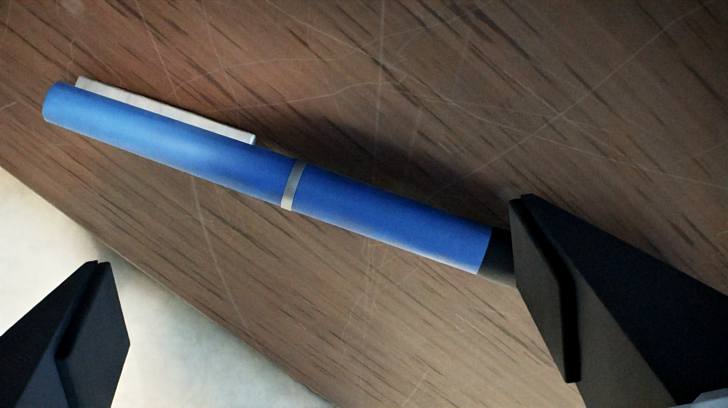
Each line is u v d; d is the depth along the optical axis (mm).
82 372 126
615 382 108
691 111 158
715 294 106
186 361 274
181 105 197
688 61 151
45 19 190
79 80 196
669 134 163
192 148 191
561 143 173
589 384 121
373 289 224
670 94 157
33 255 256
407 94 176
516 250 151
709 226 176
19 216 258
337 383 262
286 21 171
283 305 241
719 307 103
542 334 139
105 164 220
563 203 184
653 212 178
